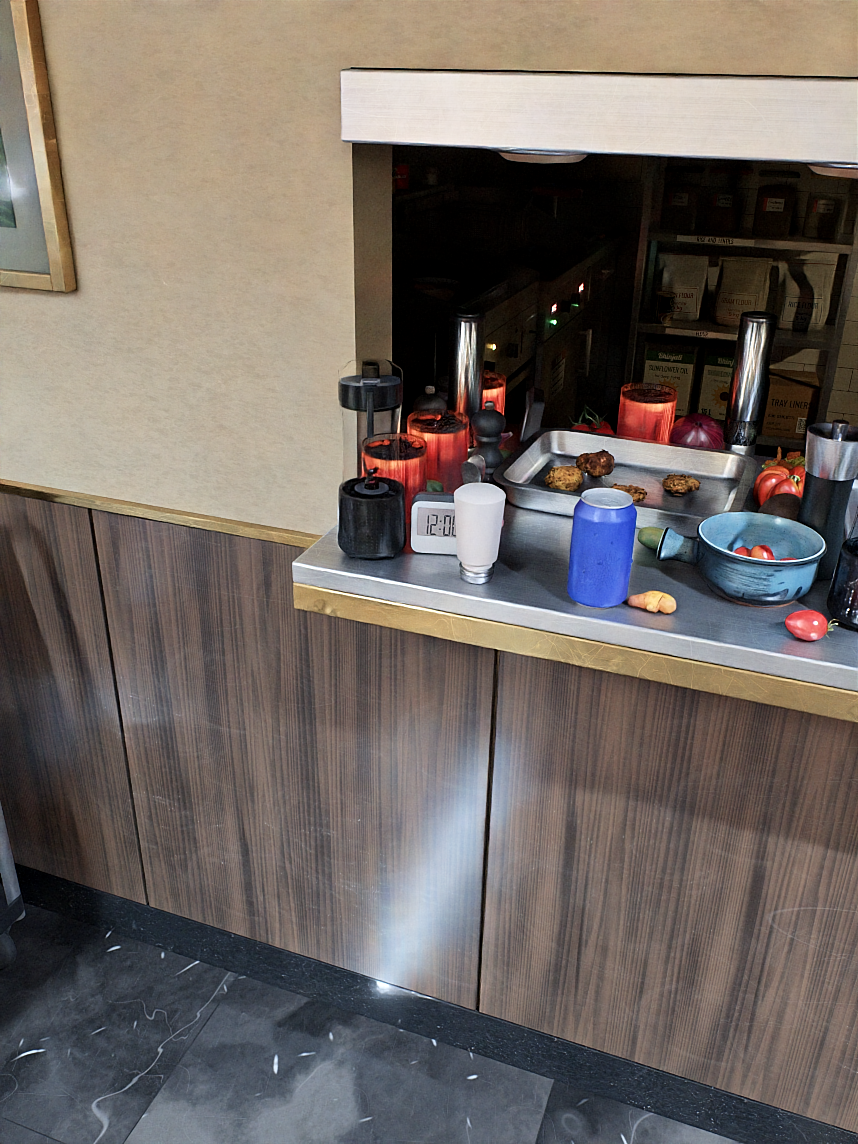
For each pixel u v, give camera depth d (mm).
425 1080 1664
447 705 1421
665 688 1285
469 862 1532
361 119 1093
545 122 1029
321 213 1196
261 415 1344
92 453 1475
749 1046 1489
